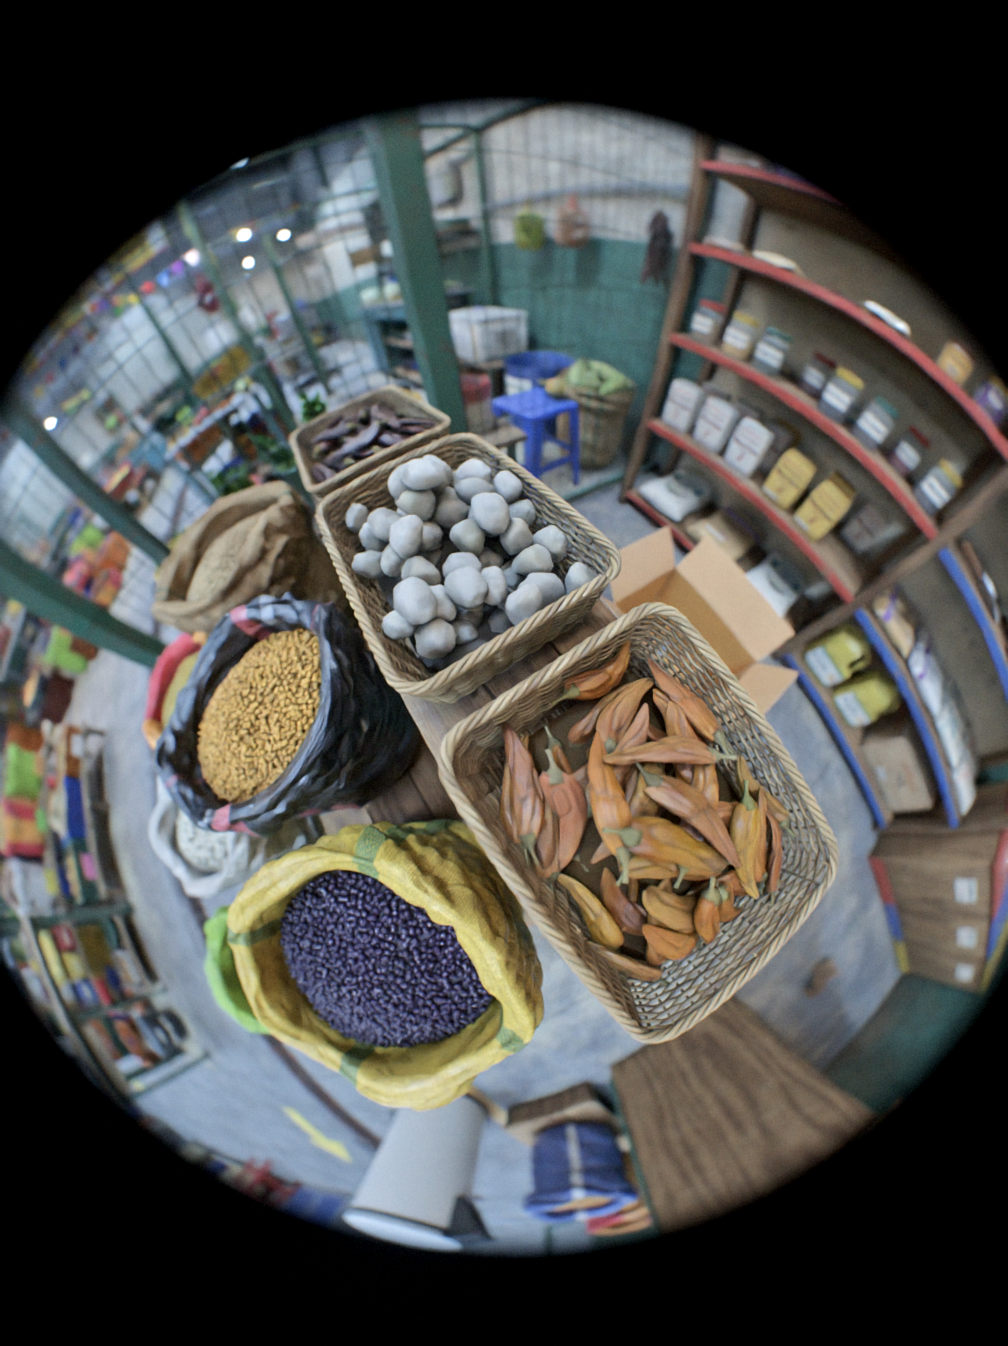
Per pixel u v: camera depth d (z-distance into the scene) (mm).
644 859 200
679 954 170
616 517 1318
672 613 238
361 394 2155
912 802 539
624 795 203
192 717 330
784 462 602
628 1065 527
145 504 2141
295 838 584
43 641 818
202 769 321
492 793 275
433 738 323
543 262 783
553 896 217
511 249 783
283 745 315
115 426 1579
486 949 189
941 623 444
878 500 514
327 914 250
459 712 331
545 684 238
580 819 218
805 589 983
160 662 544
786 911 163
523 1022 160
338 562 278
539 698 262
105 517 251
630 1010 153
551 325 1158
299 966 223
